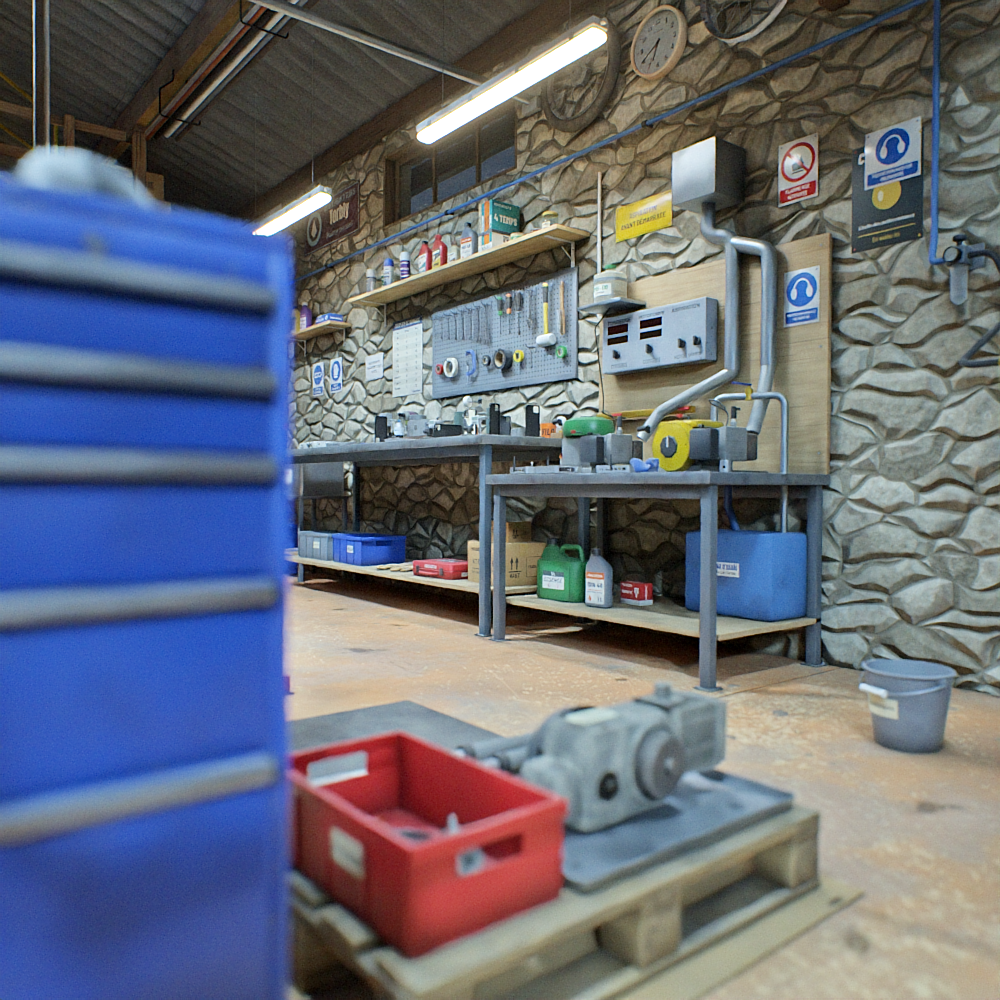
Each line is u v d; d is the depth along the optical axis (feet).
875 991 3.652
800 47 10.692
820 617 10.403
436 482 17.250
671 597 12.282
